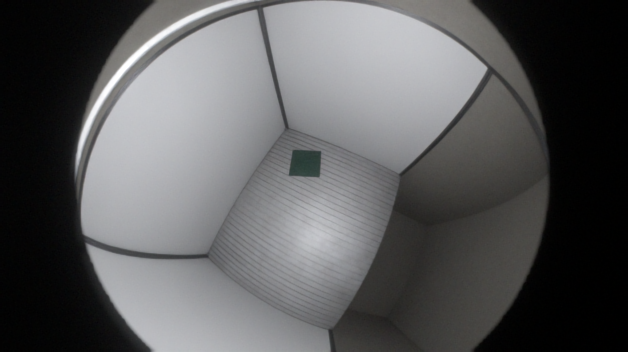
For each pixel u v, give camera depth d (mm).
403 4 155
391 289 1224
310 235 804
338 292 656
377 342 518
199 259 634
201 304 315
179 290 290
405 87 436
